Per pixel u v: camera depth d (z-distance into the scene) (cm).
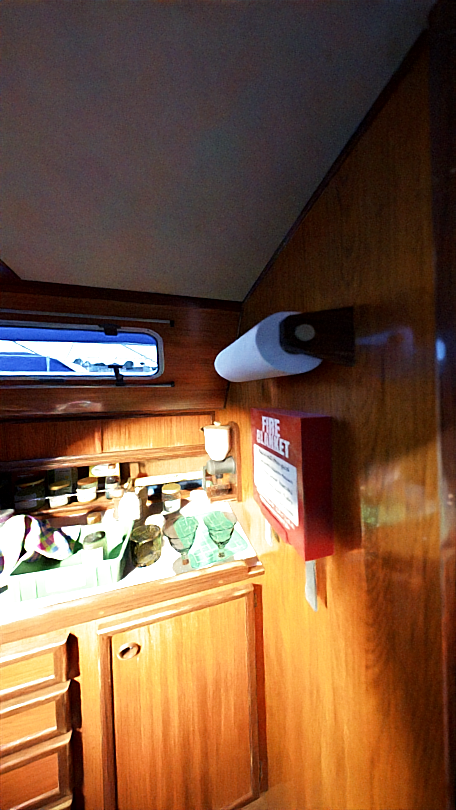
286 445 34.4
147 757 49.1
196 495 65.1
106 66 20.3
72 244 40.6
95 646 47.4
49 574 49.1
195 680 52.0
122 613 48.9
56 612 43.7
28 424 80.5
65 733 44.2
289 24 18.4
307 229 35.5
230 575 53.7
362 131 25.0
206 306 62.5
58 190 31.0
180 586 50.4
